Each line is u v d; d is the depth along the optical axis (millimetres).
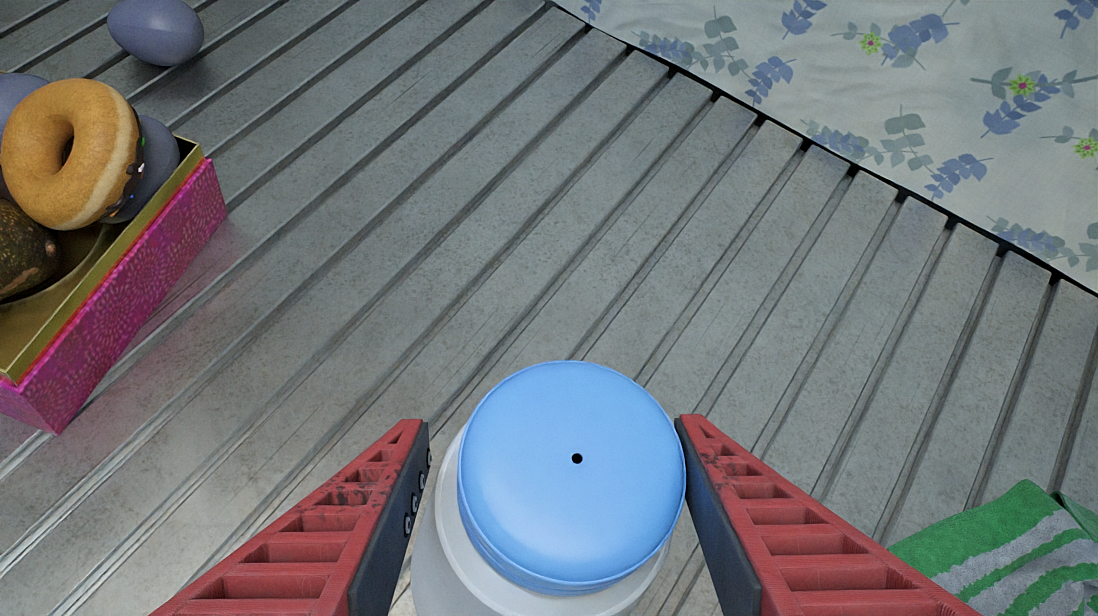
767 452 568
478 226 646
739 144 749
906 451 581
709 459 129
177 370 549
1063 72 588
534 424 133
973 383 620
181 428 528
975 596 526
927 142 685
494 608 147
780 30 691
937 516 557
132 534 489
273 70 713
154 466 512
